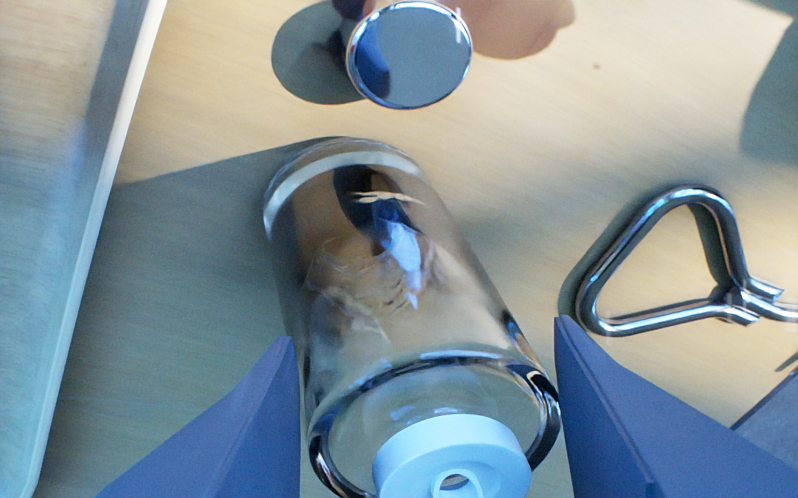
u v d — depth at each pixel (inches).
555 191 10.88
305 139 9.93
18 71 8.66
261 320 12.01
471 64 9.39
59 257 10.38
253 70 9.18
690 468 4.57
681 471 4.55
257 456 5.88
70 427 13.16
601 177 10.78
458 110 9.84
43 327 11.19
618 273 12.07
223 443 5.51
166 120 9.52
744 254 11.69
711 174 10.88
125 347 12.08
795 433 58.36
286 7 8.65
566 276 12.01
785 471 4.42
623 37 9.27
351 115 9.75
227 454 5.38
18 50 8.48
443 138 10.12
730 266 11.86
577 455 6.39
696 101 10.00
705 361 13.69
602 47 9.35
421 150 10.22
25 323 11.26
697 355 13.56
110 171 9.25
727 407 14.65
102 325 11.72
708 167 10.79
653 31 9.23
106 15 8.24
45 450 13.47
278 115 9.65
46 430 12.23
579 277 12.05
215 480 5.13
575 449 6.44
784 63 9.65
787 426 57.63
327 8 8.71
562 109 9.96
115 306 11.50
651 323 12.52
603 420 5.40
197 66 9.06
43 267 10.58
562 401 6.76
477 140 10.19
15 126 9.16
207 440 5.57
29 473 12.90
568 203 11.05
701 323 13.01
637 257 11.87
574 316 12.62
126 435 13.44
